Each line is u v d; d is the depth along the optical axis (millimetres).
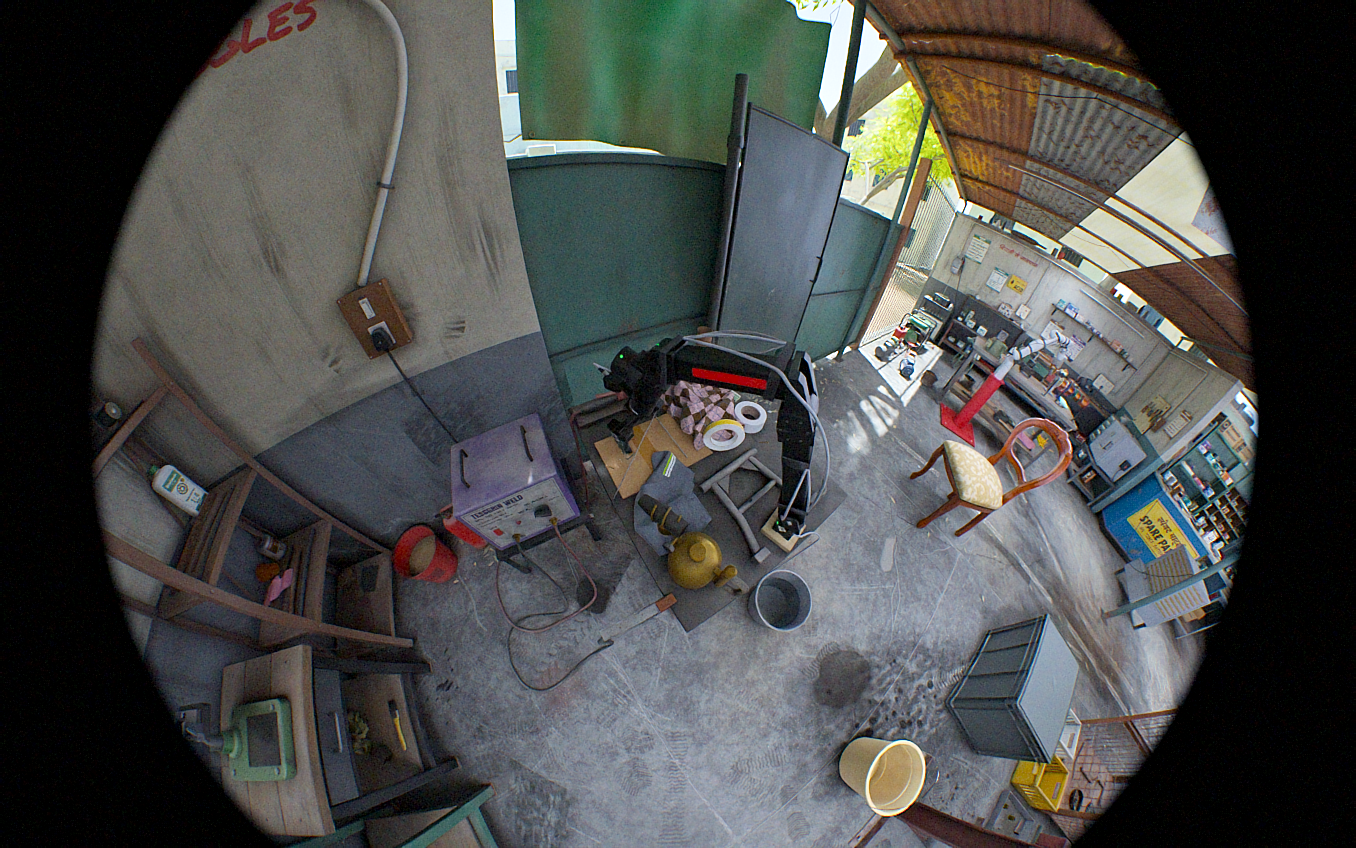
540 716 680
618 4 320
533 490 795
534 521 903
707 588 530
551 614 990
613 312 1040
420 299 568
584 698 763
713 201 918
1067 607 643
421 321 604
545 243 728
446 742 497
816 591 1109
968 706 482
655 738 671
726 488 693
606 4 314
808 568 1196
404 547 911
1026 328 2229
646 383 486
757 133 657
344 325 452
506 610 975
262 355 298
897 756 442
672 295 1138
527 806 396
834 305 1992
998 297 2483
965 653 733
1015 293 2220
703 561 478
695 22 423
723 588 505
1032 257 1794
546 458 841
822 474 752
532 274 771
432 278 557
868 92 1128
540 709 701
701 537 519
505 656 830
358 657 599
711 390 934
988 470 1026
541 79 412
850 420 1984
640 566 1201
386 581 820
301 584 407
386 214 383
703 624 1020
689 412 800
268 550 383
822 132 1724
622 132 644
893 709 649
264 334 284
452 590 982
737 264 1028
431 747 458
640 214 824
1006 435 1623
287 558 449
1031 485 754
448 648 789
